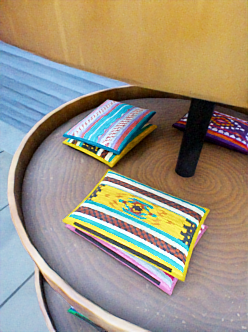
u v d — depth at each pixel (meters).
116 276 0.299
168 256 0.275
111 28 0.088
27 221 0.349
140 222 0.300
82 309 0.254
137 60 0.092
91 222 0.300
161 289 0.291
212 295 0.289
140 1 0.079
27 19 0.105
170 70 0.090
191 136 0.375
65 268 0.304
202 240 0.340
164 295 0.286
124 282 0.295
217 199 0.394
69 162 0.440
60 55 0.107
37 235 0.334
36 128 0.455
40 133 0.469
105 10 0.085
